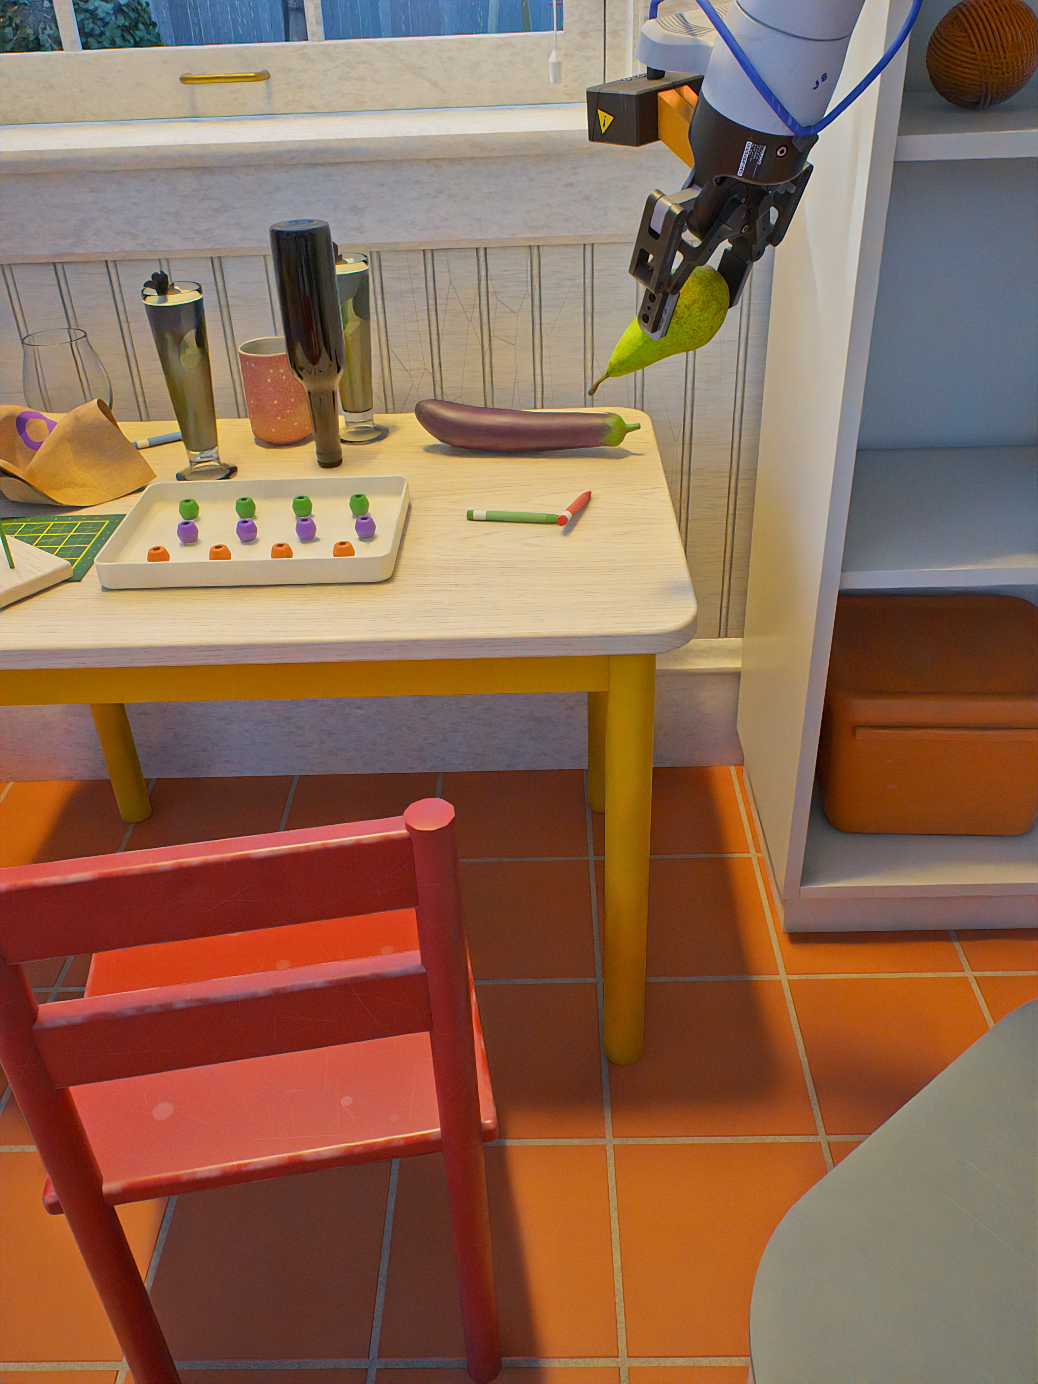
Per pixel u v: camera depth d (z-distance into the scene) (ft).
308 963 2.840
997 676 3.963
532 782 5.049
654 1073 3.710
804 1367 1.990
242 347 3.806
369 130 3.678
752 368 4.178
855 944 4.159
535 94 4.067
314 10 3.961
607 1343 2.992
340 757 5.096
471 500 3.442
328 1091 2.514
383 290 4.051
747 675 4.639
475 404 4.261
